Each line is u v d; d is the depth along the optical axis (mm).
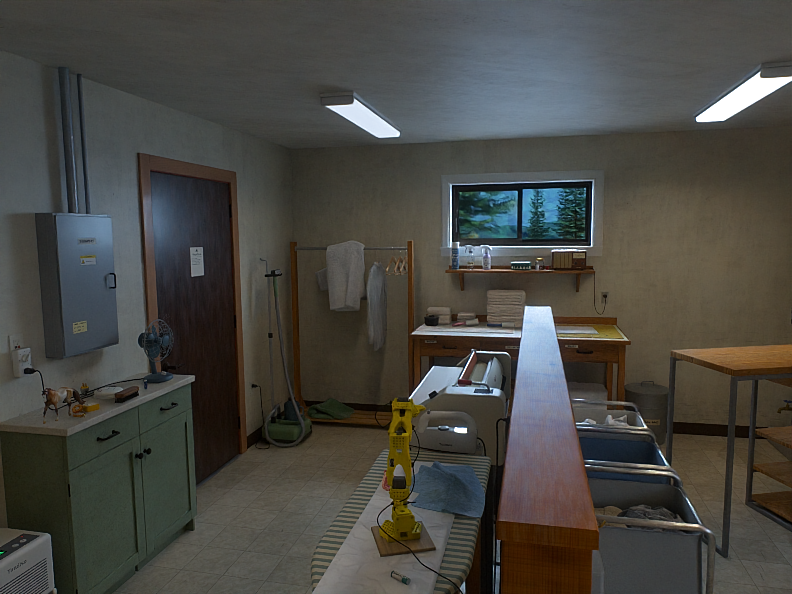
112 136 3099
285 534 3294
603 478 2418
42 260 2641
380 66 2753
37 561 2257
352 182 5263
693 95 3411
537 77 2978
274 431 4677
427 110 3750
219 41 2374
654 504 2290
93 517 2562
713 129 4560
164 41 2367
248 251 4592
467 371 2958
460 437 2148
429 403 2494
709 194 4616
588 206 4960
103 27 2202
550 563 853
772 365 2984
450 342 4479
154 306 3437
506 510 893
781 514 3352
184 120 3731
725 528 2994
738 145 4532
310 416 5162
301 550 3125
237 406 4457
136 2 1970
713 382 4758
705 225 4646
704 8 2076
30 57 2559
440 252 5151
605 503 2333
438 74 2902
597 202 4799
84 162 2864
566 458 1096
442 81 3037
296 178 5380
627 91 3297
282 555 3079
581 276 4902
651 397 4534
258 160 4735
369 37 2345
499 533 864
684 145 4618
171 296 3625
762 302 4613
